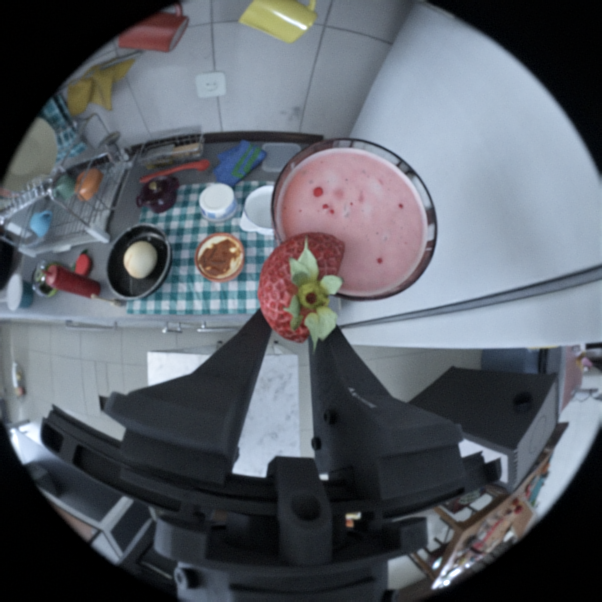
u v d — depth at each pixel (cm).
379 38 25.5
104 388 113.5
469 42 9.7
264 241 55.7
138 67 24.5
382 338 46.7
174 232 52.3
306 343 143.3
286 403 50.5
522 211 14.3
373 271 9.1
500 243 18.0
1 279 32.5
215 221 53.2
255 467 46.3
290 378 51.7
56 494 57.5
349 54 31.7
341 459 6.0
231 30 23.0
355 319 61.9
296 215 8.8
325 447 7.5
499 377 104.5
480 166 18.4
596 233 6.3
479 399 100.6
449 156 23.1
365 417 5.2
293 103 48.8
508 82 8.9
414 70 22.8
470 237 22.5
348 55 32.1
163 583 6.1
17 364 89.0
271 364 51.5
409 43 20.1
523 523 52.9
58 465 69.7
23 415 81.0
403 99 28.9
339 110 51.4
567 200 8.7
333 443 6.8
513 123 11.5
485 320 20.8
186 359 48.4
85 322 80.5
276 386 50.9
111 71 19.8
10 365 85.9
